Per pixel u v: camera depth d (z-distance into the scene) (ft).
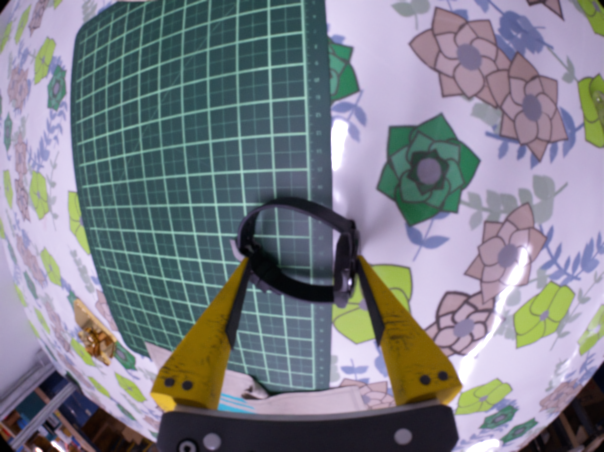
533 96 0.427
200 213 0.670
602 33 0.262
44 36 0.590
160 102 0.596
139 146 0.646
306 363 0.763
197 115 0.591
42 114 0.706
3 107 0.771
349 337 0.713
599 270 0.490
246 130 0.583
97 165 0.697
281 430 0.210
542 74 0.400
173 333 0.846
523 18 0.361
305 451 0.188
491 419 0.751
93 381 1.327
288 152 0.582
